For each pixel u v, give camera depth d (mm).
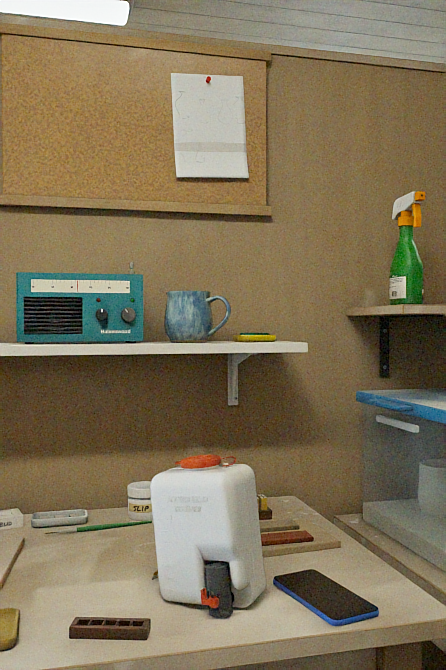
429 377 1452
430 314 1193
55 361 1251
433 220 1448
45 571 948
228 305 1195
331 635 756
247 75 1324
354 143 1398
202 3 2671
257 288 1349
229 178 1318
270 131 1350
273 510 1259
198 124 1300
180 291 1182
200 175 1294
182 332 1181
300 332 1374
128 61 1264
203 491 803
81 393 1264
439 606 828
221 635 751
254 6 2697
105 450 1277
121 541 1079
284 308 1364
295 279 1369
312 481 1386
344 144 1392
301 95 1366
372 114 1407
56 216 1247
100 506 1277
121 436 1285
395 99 1420
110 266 1274
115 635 740
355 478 1411
